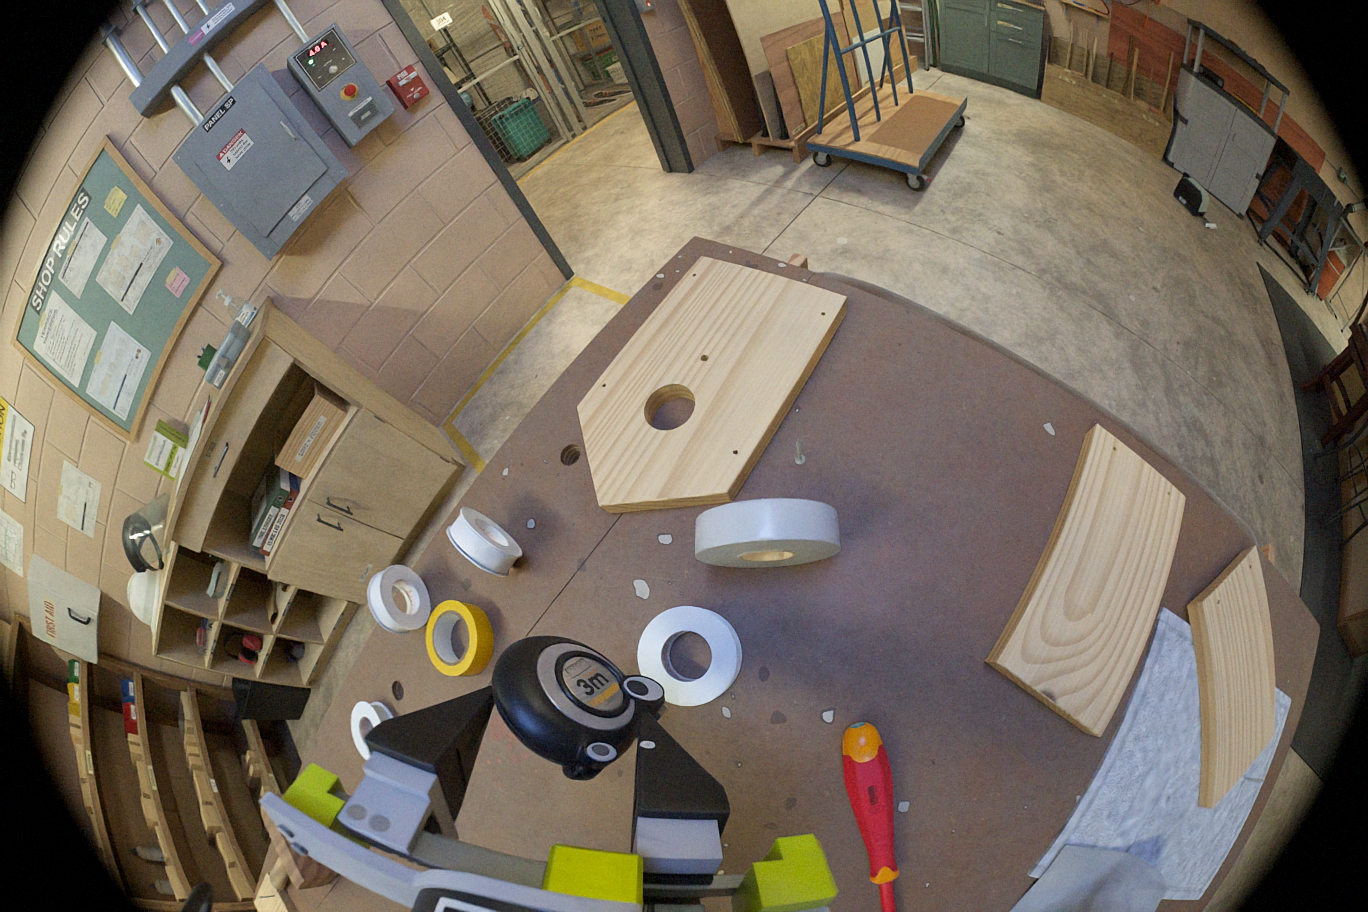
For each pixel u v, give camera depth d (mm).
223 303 711
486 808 207
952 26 1748
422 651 279
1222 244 841
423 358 1483
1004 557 201
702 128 1922
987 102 1862
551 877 56
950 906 105
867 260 1427
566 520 296
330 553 1072
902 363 276
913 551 221
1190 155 925
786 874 66
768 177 1843
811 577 233
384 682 274
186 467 551
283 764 1105
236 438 683
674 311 331
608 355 356
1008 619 184
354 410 1011
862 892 132
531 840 191
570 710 129
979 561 205
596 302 1722
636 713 148
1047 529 197
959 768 155
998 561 201
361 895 160
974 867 116
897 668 195
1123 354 948
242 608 928
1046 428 222
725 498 261
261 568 858
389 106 779
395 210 1089
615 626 252
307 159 675
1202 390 752
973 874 113
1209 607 105
